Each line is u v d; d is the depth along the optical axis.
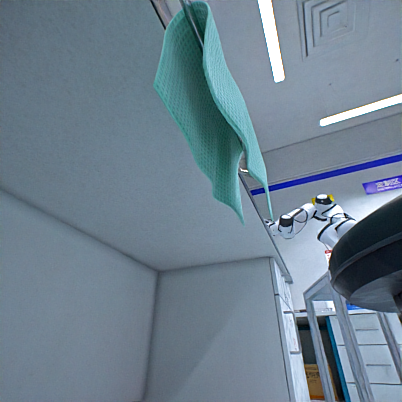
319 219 1.887
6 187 0.571
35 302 0.592
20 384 0.528
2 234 0.560
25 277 0.584
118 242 0.827
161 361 0.889
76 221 0.706
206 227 0.729
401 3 2.225
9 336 0.529
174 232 0.759
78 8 0.280
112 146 0.459
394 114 3.210
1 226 0.562
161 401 0.822
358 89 2.924
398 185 2.736
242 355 0.792
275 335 0.782
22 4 0.277
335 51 2.572
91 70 0.339
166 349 0.904
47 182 0.553
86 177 0.537
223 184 0.311
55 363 0.604
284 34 2.444
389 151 2.983
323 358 1.382
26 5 0.278
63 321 0.646
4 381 0.504
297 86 2.900
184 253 0.904
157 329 0.958
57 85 0.358
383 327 1.466
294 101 3.066
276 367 0.738
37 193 0.590
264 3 1.751
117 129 0.425
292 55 2.609
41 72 0.342
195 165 0.500
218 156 0.324
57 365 0.607
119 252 0.896
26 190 0.580
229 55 2.616
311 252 2.760
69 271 0.694
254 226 0.720
